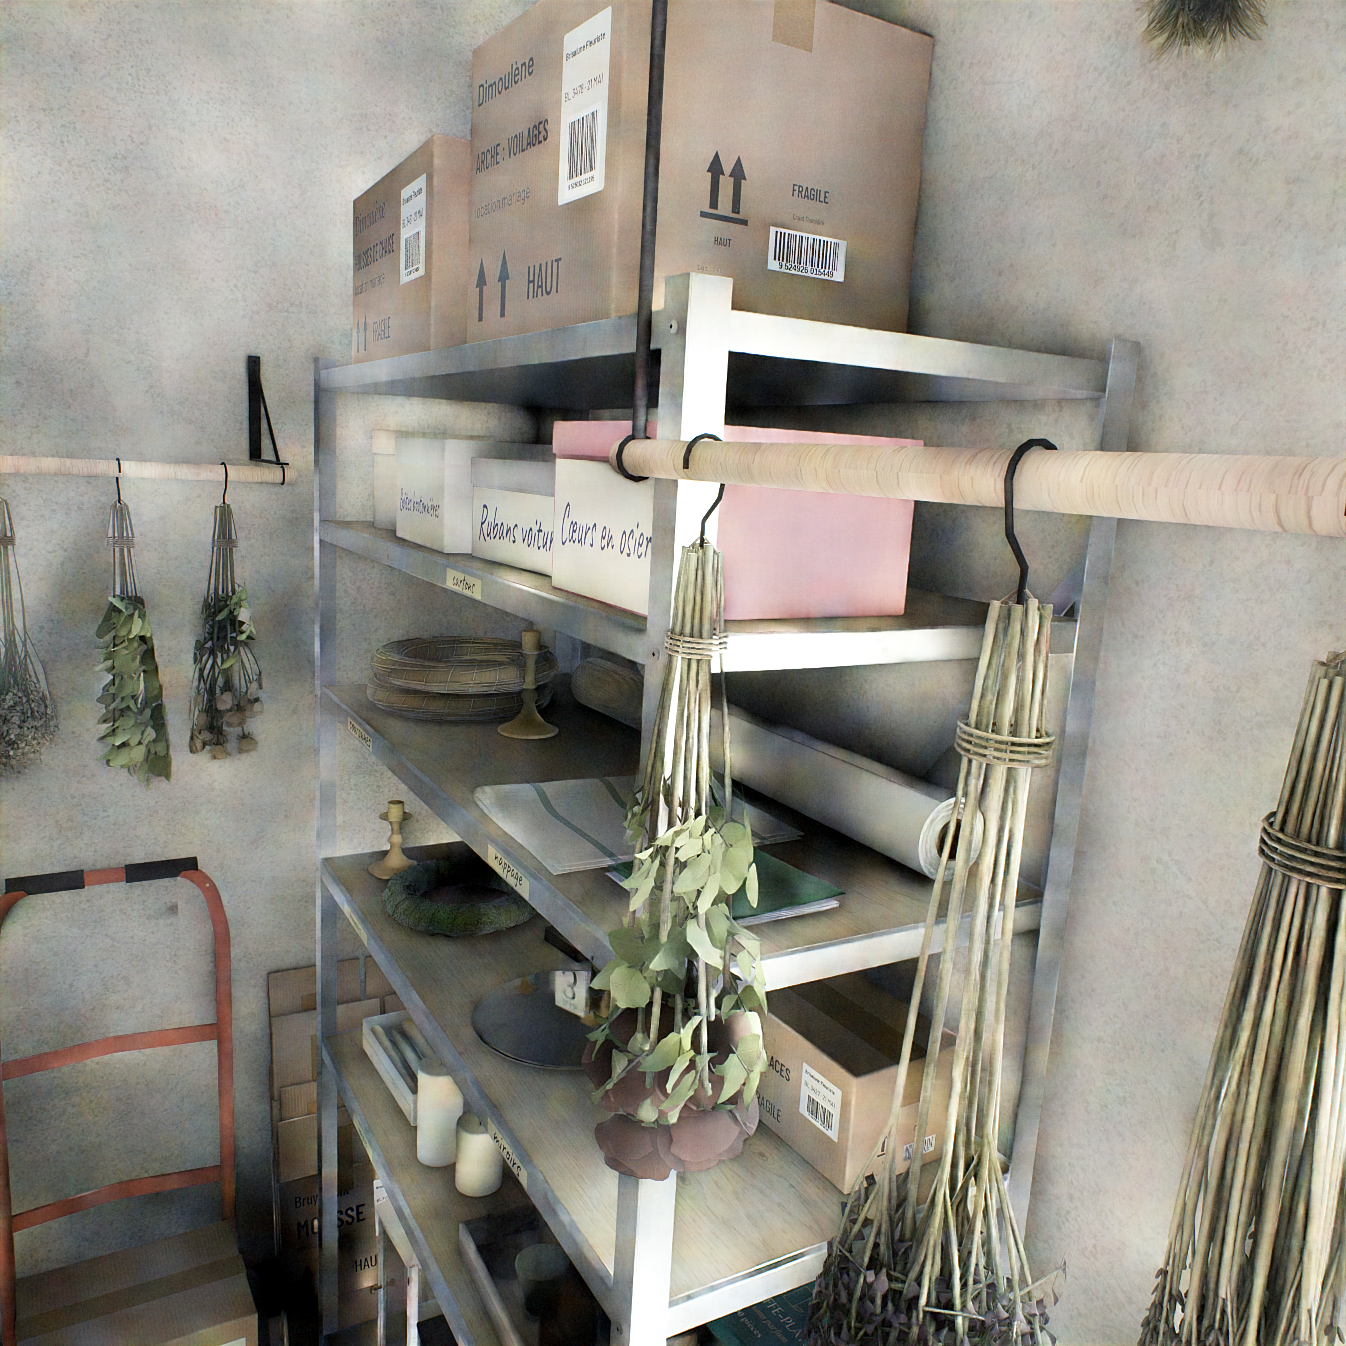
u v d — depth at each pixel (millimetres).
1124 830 1082
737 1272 1009
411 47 2016
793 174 1080
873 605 1012
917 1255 492
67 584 1907
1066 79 1101
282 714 2129
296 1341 2212
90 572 1921
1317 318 898
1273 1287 402
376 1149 1703
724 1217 1082
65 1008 2035
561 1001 1464
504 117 1184
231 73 1883
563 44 1063
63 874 1783
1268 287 932
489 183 1227
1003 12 1166
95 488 1900
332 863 1932
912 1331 475
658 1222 933
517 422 2250
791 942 978
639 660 879
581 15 1030
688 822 682
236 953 2172
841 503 972
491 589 1155
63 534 1890
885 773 1206
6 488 1836
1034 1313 487
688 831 686
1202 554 996
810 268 1109
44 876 1770
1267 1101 373
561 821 1244
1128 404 1026
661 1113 718
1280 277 923
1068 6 1094
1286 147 913
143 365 1901
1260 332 940
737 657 867
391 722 1671
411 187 1425
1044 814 1168
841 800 1224
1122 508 412
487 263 1243
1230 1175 380
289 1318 2205
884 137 1129
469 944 1647
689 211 1030
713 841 713
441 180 1350
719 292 795
